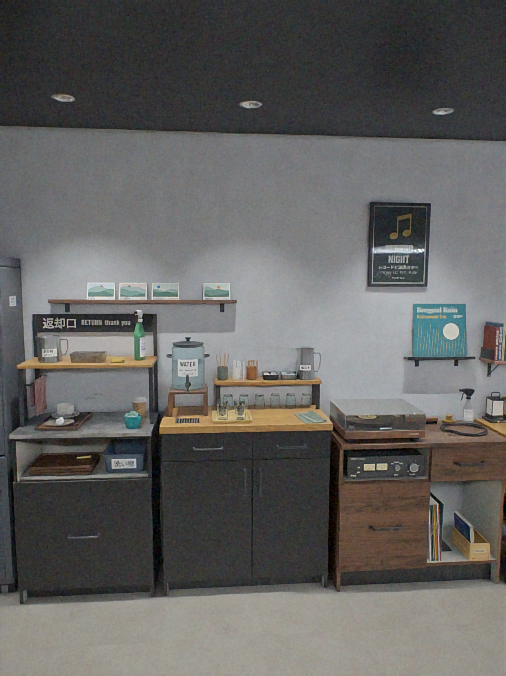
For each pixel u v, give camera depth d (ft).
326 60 6.145
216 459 8.525
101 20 5.219
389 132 9.132
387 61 6.164
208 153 9.215
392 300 9.816
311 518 8.789
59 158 9.002
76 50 5.909
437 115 8.176
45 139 8.947
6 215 9.030
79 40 5.661
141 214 9.231
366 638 7.758
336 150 9.408
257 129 8.990
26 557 8.393
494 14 5.062
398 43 5.694
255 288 9.560
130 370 9.525
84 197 9.112
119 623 8.067
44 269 9.189
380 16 5.112
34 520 8.337
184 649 7.508
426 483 8.762
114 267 9.292
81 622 8.086
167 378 9.603
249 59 6.128
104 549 8.494
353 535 8.751
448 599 8.716
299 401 9.877
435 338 9.860
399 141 9.491
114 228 9.216
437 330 9.868
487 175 9.708
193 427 8.380
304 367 9.414
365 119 8.399
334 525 9.049
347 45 5.748
